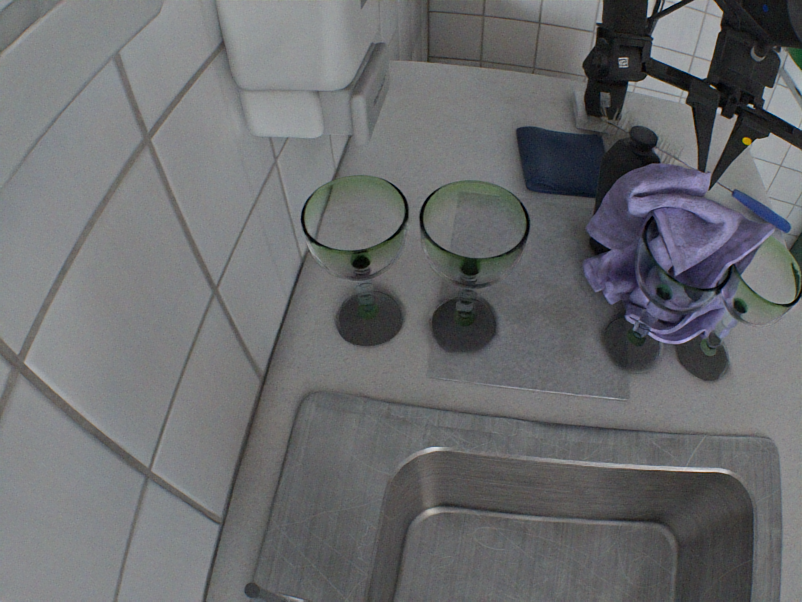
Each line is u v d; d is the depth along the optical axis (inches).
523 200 25.52
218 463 16.74
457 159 27.41
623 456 18.19
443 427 19.16
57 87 4.51
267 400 19.96
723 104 15.34
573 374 20.21
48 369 8.29
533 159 26.43
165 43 10.36
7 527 6.76
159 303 12.38
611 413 19.30
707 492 18.99
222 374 16.63
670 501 20.46
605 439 18.57
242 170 16.13
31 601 7.01
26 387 7.64
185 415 14.25
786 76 42.88
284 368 20.74
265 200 18.46
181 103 11.79
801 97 40.36
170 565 13.26
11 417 7.19
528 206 25.29
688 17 43.60
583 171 26.52
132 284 11.07
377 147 28.09
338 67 12.95
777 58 11.29
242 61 12.95
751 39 12.38
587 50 50.61
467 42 52.98
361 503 17.59
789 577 14.48
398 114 29.80
